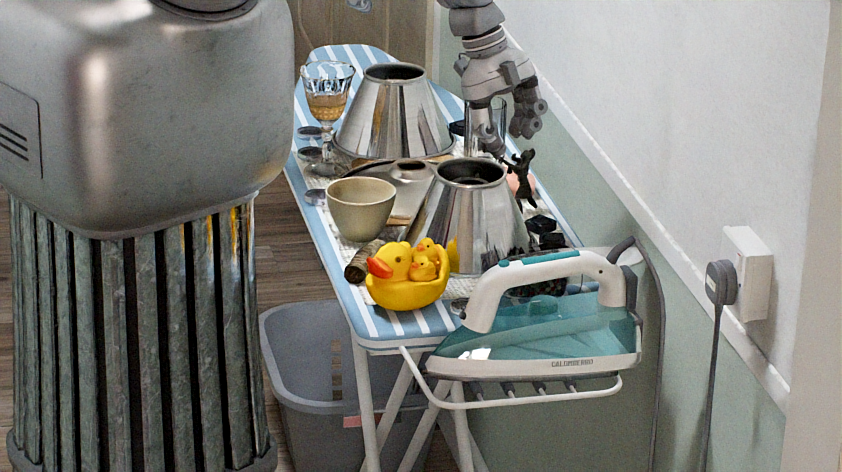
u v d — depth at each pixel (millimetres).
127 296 2529
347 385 4157
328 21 5221
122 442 2578
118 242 2470
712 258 2543
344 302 2714
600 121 2968
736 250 2361
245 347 2676
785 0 2241
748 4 2353
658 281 2562
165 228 2500
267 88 2479
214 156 2456
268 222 5077
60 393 2605
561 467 3316
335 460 3812
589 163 3038
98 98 2330
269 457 2747
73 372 2579
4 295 4654
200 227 2537
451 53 3881
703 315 2590
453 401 3270
